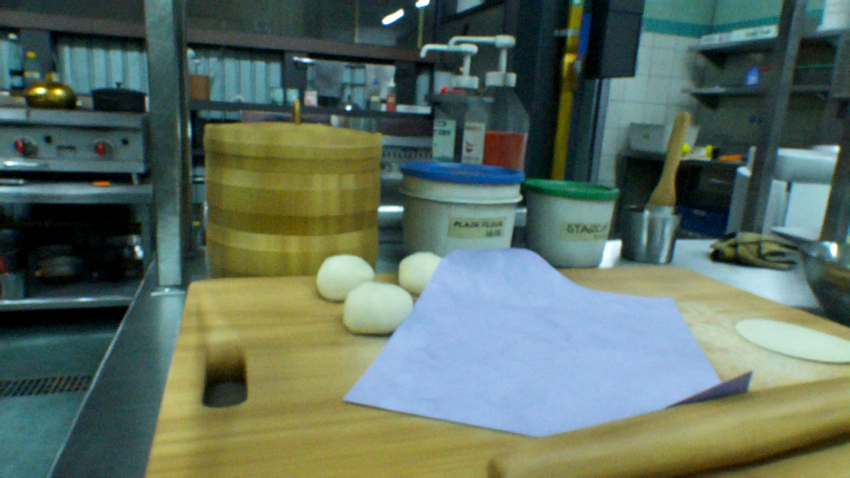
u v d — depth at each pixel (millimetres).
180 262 572
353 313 406
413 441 283
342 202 579
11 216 3355
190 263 672
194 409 300
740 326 473
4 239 2546
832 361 409
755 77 3797
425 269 500
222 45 3417
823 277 567
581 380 358
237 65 3536
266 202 557
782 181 1945
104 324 2642
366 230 618
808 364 407
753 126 4010
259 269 573
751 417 272
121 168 2546
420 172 659
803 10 893
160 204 554
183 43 652
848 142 813
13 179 2553
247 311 445
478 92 2966
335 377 345
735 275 766
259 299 474
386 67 3641
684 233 3851
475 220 658
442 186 651
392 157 2833
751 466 279
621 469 245
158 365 413
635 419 263
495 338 417
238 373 393
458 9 3480
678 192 4617
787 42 901
